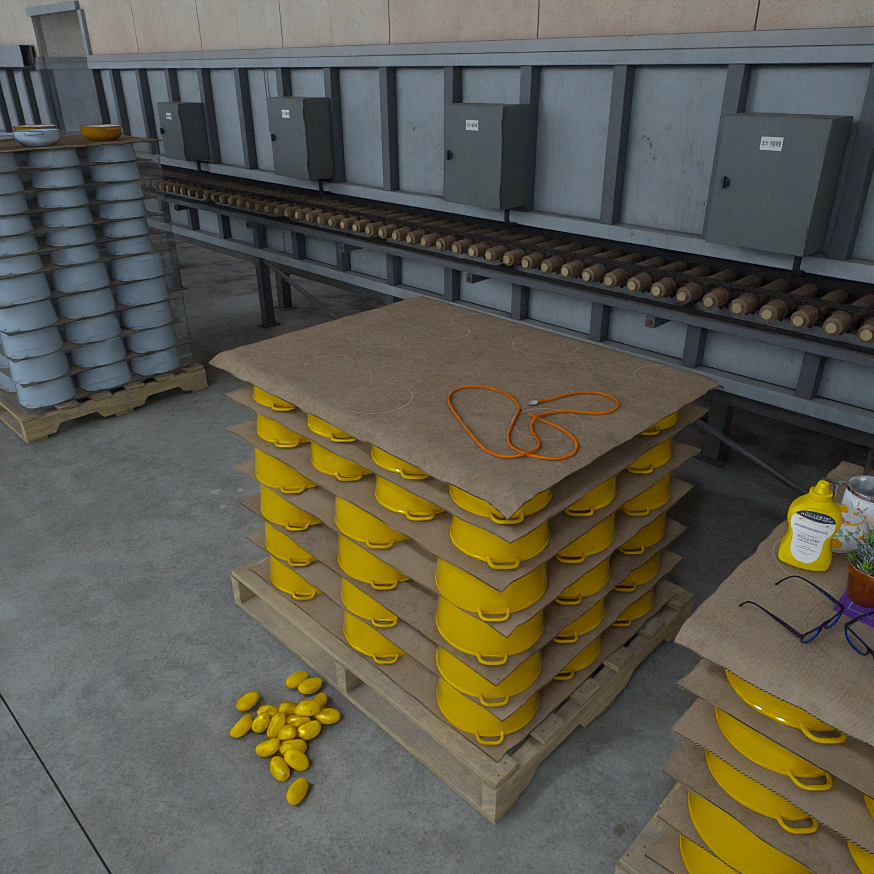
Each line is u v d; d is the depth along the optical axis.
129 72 5.616
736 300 2.435
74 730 2.066
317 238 4.614
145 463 3.459
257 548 2.841
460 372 2.027
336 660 2.139
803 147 2.277
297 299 5.880
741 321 2.521
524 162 3.222
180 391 4.225
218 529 2.960
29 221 3.440
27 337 3.546
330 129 4.081
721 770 1.420
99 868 1.709
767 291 2.423
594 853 1.733
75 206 3.512
